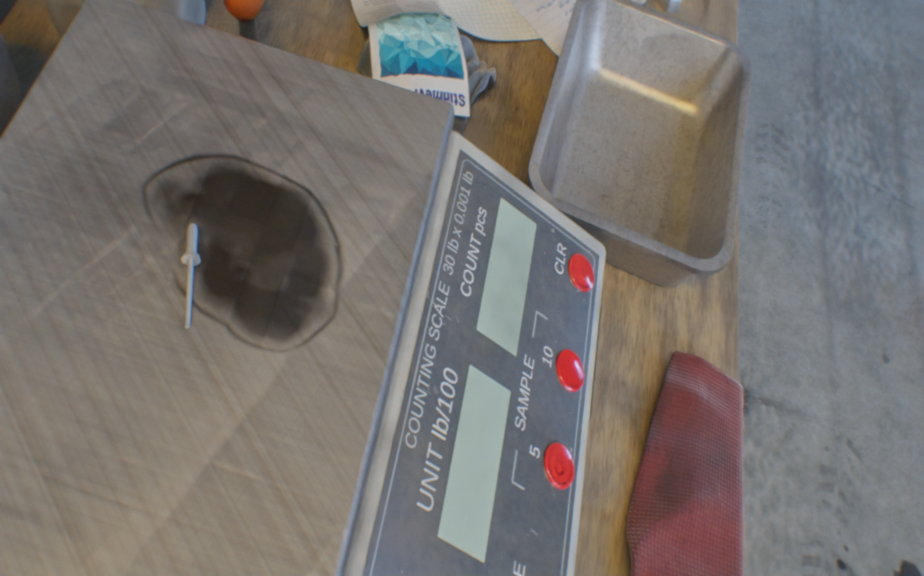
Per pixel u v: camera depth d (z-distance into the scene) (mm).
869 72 2048
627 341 493
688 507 430
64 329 325
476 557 340
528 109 578
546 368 401
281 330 336
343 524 300
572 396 404
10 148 365
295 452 312
